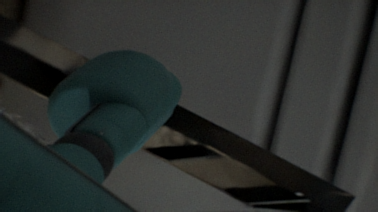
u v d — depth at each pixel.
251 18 0.438
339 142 0.438
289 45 0.436
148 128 0.207
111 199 0.109
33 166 0.095
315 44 0.425
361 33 0.421
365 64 0.419
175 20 0.456
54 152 0.103
